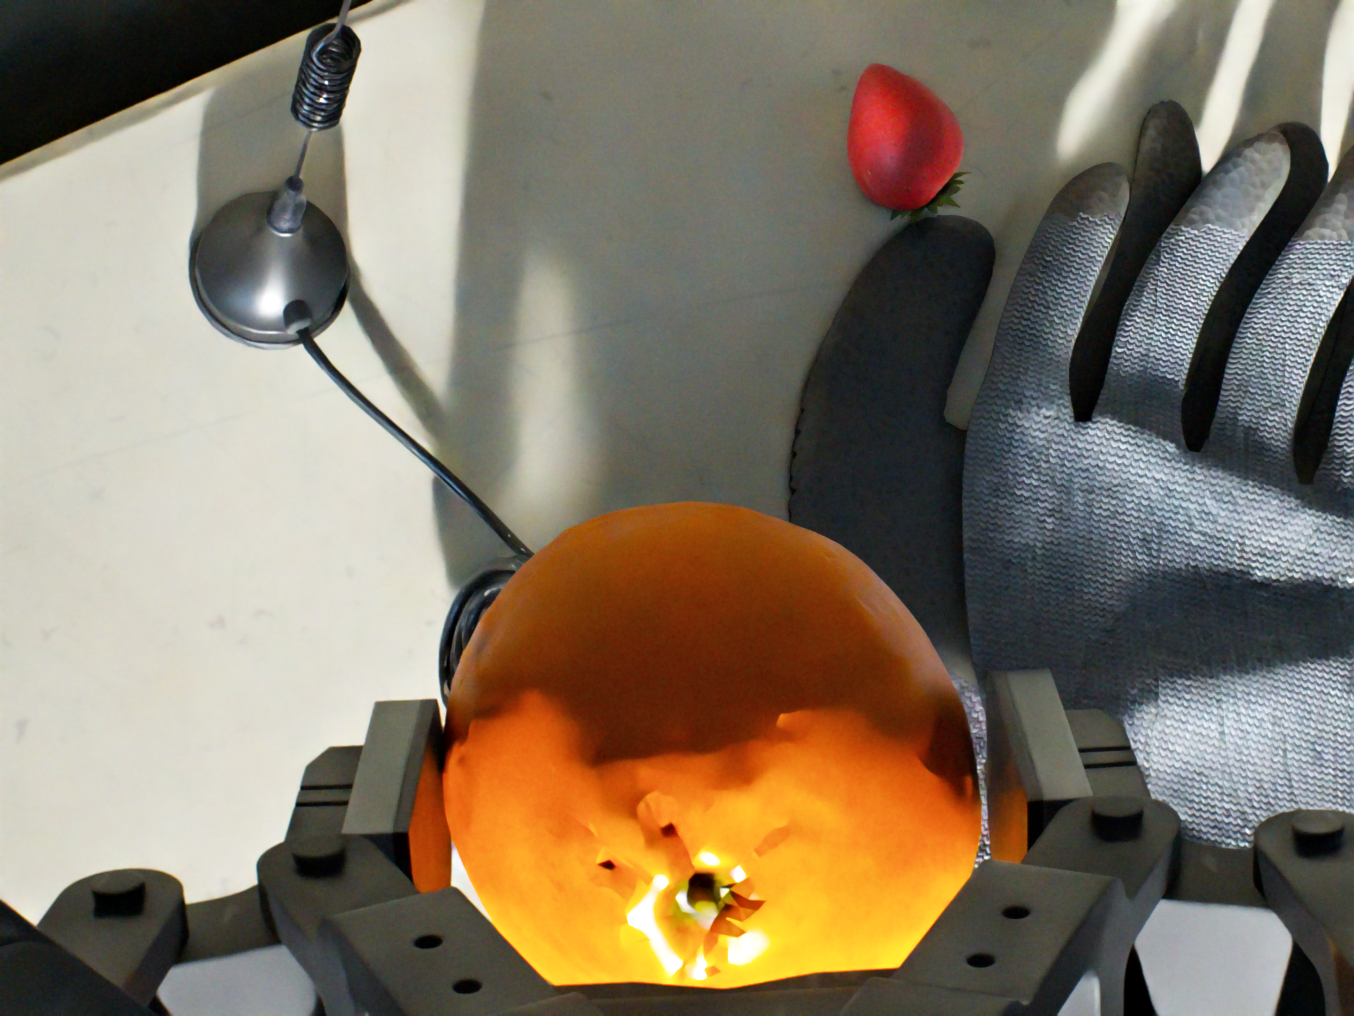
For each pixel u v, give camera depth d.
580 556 0.291
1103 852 0.254
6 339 0.486
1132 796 0.266
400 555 0.496
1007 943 0.227
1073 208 0.542
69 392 0.487
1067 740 0.281
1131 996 0.259
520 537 0.504
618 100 0.536
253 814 0.474
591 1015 0.212
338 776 0.287
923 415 0.529
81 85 0.729
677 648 0.280
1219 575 0.527
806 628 0.284
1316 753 0.521
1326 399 0.556
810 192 0.542
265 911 0.253
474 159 0.523
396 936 0.230
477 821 0.288
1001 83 0.562
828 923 0.281
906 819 0.285
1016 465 0.522
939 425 0.529
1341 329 0.563
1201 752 0.513
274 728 0.480
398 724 0.289
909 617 0.300
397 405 0.504
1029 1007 0.217
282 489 0.493
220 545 0.487
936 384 0.532
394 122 0.521
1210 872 0.260
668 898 0.276
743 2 0.550
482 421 0.508
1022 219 0.554
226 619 0.483
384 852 0.258
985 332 0.544
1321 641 0.526
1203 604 0.524
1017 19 0.568
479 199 0.521
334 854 0.254
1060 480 0.523
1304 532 0.532
